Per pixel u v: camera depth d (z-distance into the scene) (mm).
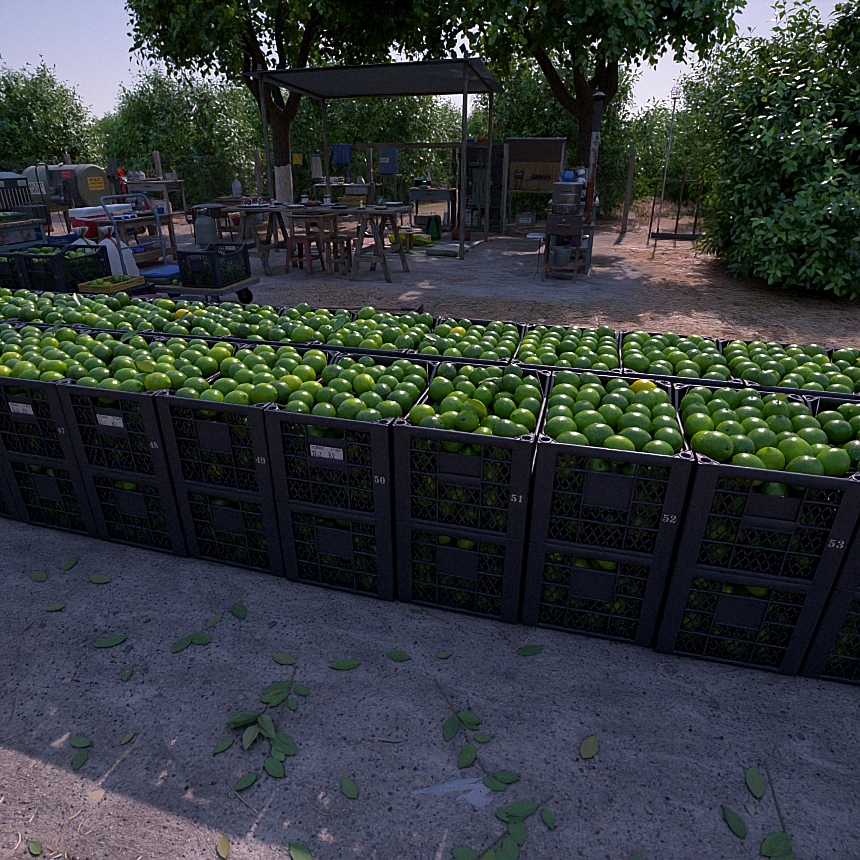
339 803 1162
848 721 1324
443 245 8099
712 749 1271
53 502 1974
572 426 1454
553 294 5625
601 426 1423
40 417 1813
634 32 7781
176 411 1690
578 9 7087
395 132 13672
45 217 7875
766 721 1330
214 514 1781
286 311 2434
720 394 1621
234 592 1744
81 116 17050
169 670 1471
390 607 1690
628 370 1850
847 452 1351
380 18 8381
